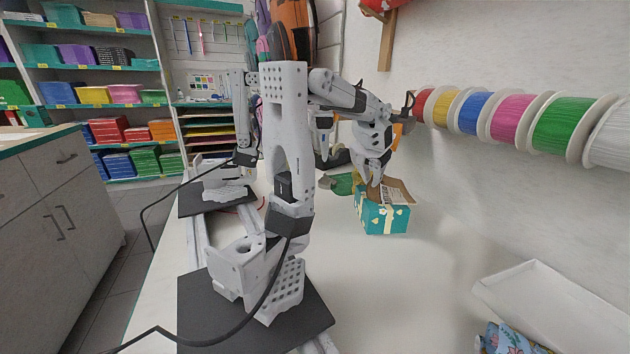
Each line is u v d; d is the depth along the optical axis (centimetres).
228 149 249.9
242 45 261.0
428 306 29.4
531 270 35.0
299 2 77.4
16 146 88.0
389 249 39.2
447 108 37.3
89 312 117.0
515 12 35.1
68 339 104.8
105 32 198.9
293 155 22.0
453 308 29.2
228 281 21.2
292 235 25.1
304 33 81.3
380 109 31.4
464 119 34.8
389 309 28.9
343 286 31.9
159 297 29.6
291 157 22.3
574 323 27.3
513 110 28.9
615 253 28.8
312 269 34.6
